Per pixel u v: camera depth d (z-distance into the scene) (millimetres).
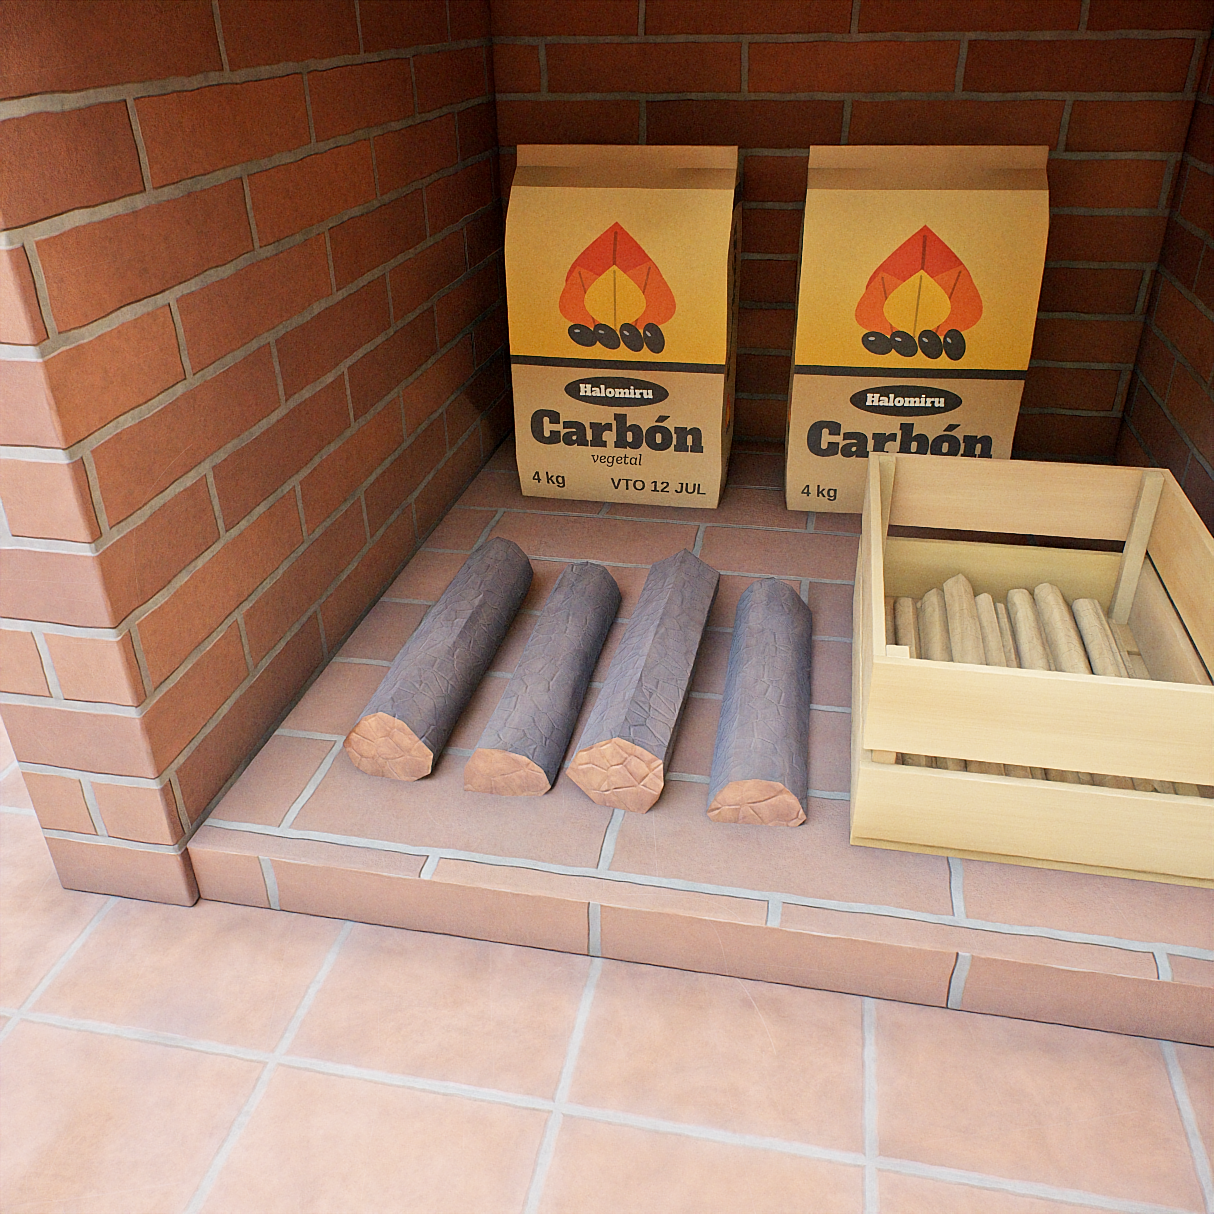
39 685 780
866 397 1285
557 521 1356
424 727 895
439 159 1255
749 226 1443
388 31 1088
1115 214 1349
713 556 1266
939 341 1242
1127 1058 735
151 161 735
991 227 1189
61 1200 660
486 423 1516
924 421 1291
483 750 873
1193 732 725
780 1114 703
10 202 613
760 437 1584
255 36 848
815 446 1324
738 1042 751
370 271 1095
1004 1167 669
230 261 841
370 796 895
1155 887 791
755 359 1529
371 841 847
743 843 839
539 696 940
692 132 1400
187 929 851
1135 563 1063
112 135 693
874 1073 728
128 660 757
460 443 1414
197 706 850
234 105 828
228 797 897
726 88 1367
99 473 710
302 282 957
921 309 1227
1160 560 1009
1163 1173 664
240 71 832
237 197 843
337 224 1014
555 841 844
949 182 1205
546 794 894
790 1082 723
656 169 1253
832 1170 669
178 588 810
